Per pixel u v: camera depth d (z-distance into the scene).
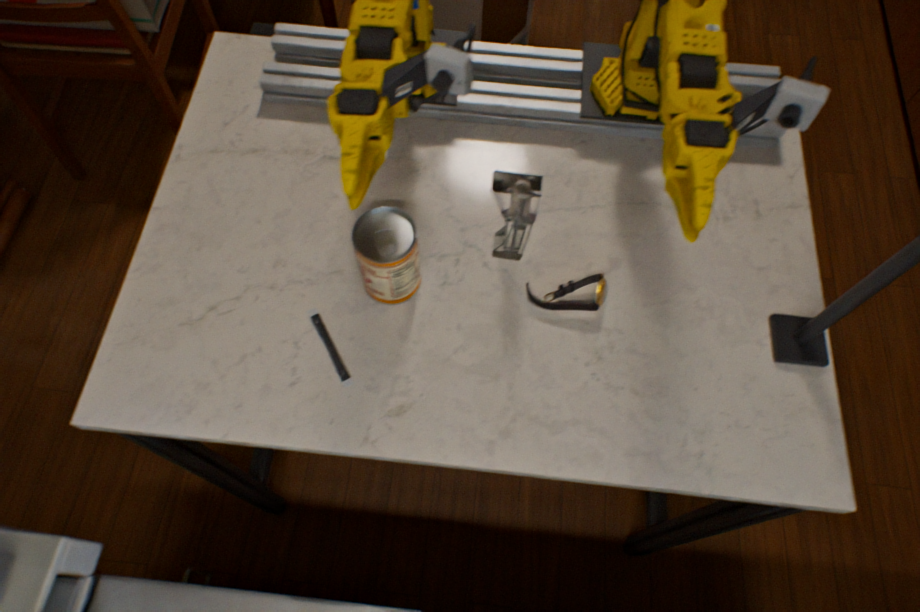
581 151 0.902
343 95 0.531
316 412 0.738
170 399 0.743
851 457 1.560
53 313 1.688
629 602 1.418
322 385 0.752
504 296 0.804
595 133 0.915
